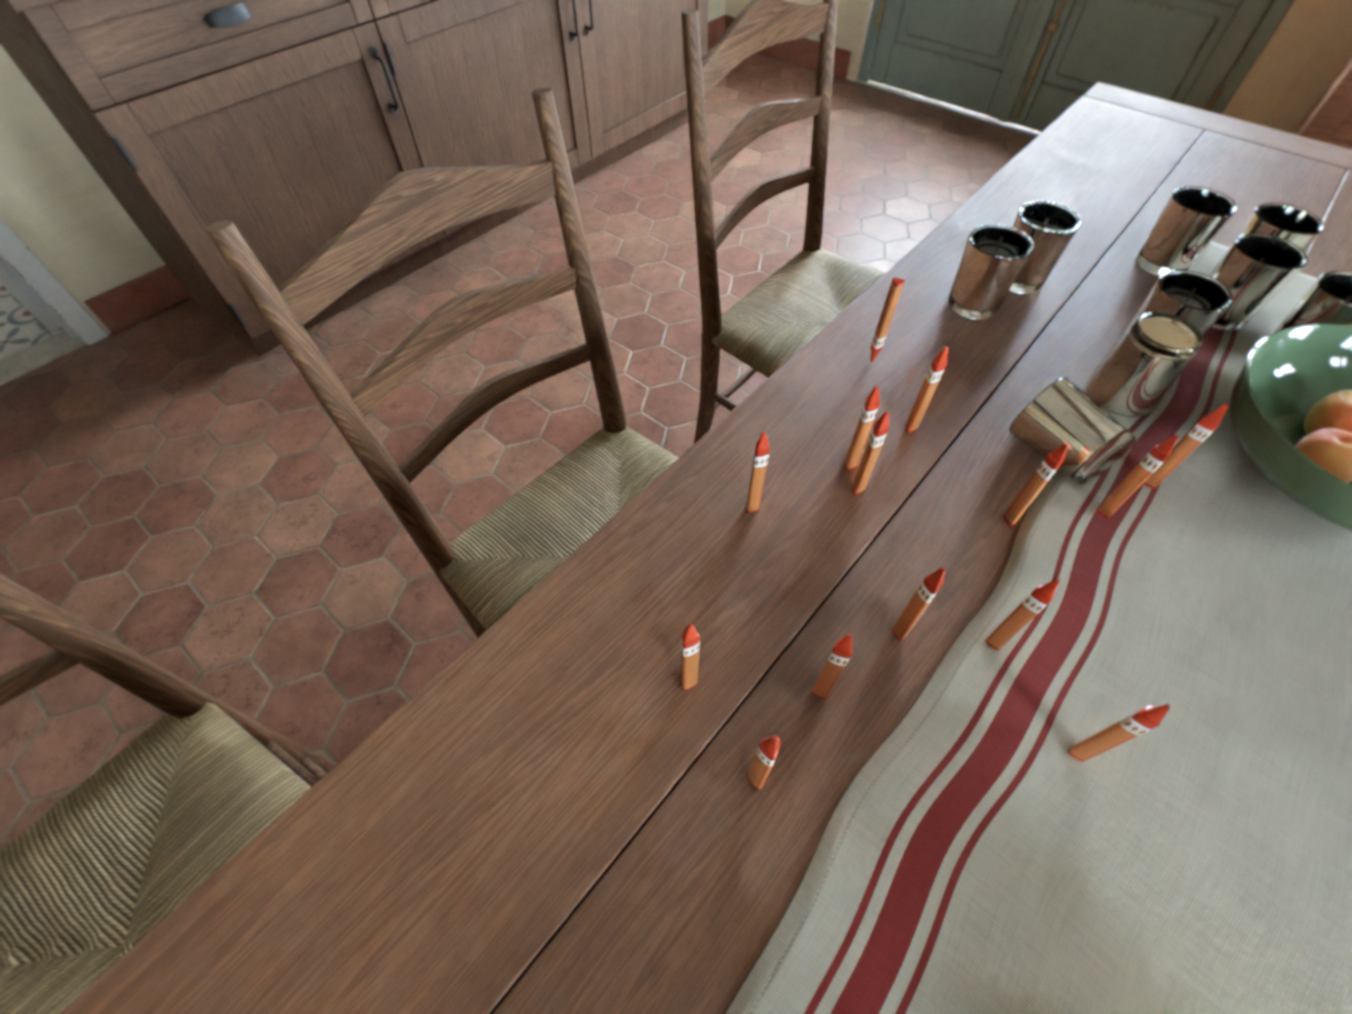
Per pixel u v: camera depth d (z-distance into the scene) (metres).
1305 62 1.962
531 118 2.023
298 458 1.597
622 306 1.943
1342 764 0.433
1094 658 0.478
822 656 0.482
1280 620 0.495
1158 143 0.947
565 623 0.499
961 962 0.370
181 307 1.955
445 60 1.726
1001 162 2.441
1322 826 0.411
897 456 0.596
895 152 2.493
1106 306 0.724
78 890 0.661
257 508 1.507
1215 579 0.517
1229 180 0.884
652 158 2.478
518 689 0.468
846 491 0.572
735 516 0.557
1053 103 2.465
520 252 2.114
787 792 0.426
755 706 0.460
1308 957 0.371
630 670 0.476
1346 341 0.590
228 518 1.490
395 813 0.420
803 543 0.540
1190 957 0.371
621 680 0.472
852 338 0.694
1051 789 0.425
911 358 0.675
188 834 0.690
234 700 1.237
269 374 1.777
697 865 0.401
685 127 2.629
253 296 0.571
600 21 2.025
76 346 1.851
